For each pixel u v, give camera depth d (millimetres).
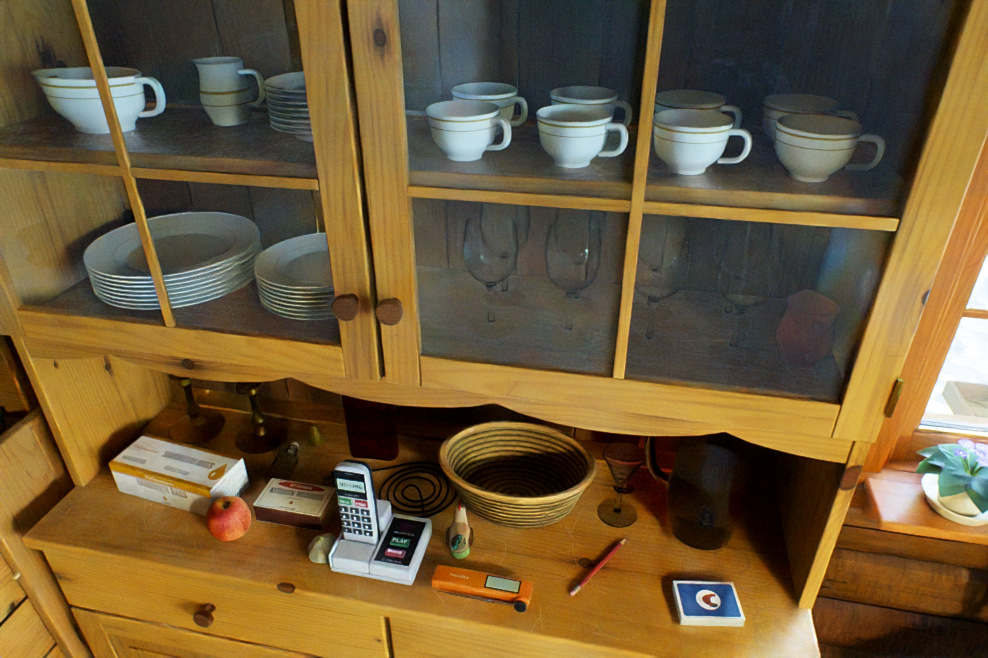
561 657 1007
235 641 1183
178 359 1017
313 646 1134
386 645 1091
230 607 1128
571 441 1185
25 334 1031
